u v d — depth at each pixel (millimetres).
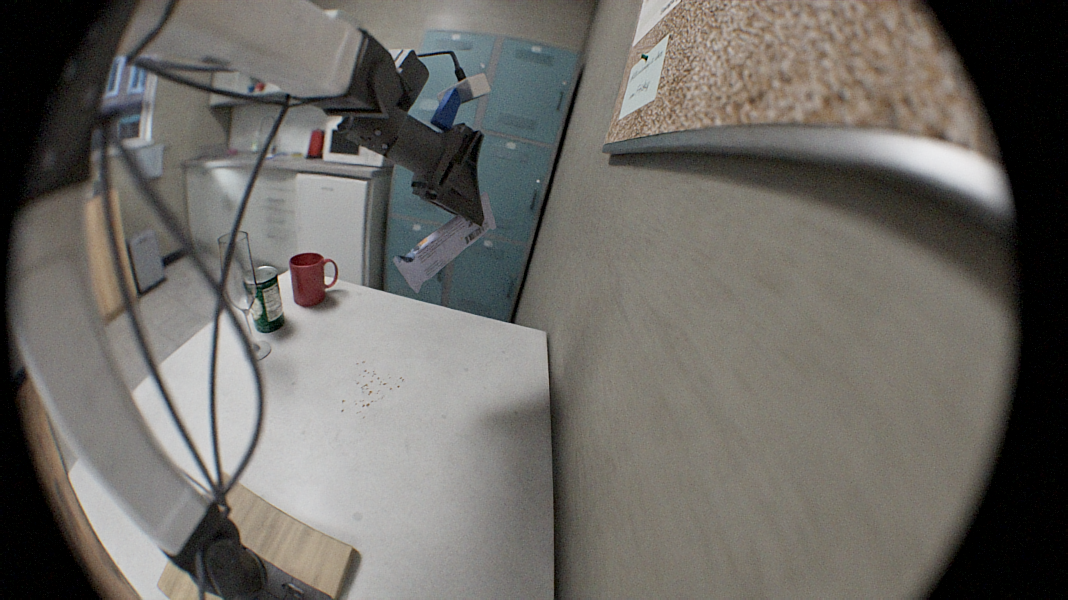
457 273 1781
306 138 1766
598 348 361
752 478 93
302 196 1410
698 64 165
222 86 1174
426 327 595
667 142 227
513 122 1358
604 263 415
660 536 136
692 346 179
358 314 568
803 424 76
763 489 83
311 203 1431
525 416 451
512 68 1215
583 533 233
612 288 362
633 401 239
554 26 1377
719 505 105
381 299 641
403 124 257
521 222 1613
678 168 237
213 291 74
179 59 629
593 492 251
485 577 219
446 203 316
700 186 198
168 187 1157
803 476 65
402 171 1502
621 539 173
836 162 63
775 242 116
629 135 335
